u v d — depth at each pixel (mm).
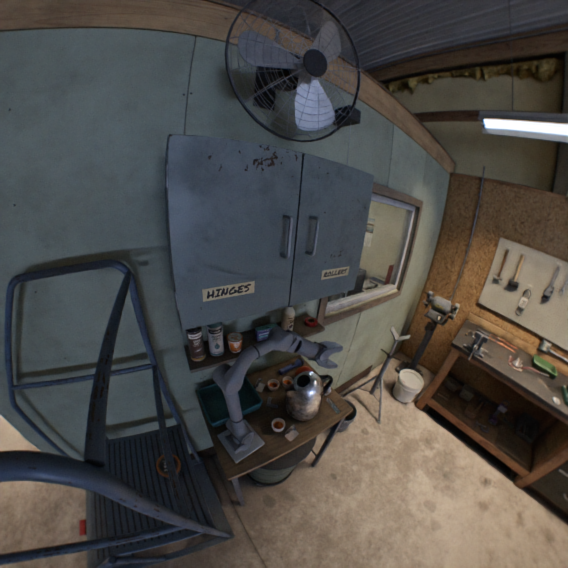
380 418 1627
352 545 669
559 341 821
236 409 594
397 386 1873
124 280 474
